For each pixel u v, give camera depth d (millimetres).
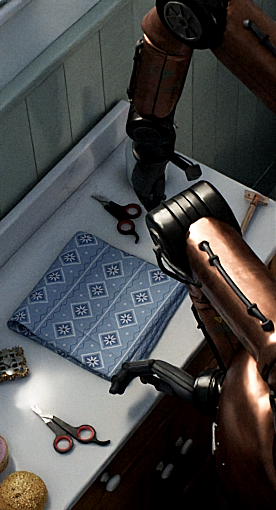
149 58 1357
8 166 1659
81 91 1726
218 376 1436
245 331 1127
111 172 1832
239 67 1229
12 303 1695
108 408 1560
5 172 1660
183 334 1619
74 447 1530
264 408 1253
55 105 1681
